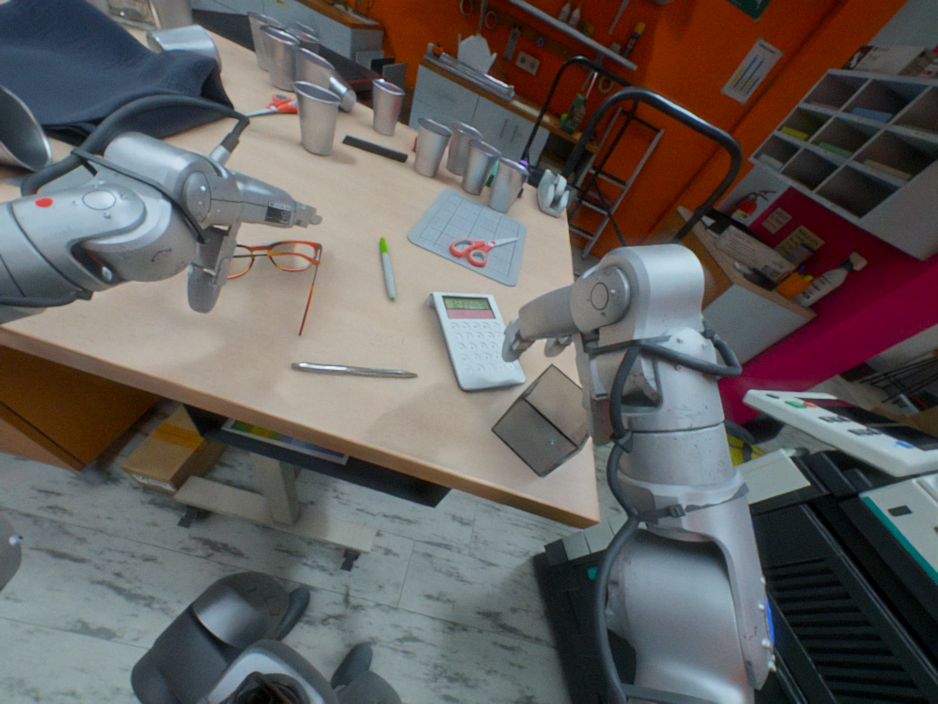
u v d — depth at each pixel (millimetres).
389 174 716
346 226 533
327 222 522
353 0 2362
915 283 1228
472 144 767
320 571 982
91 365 289
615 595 184
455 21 2352
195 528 944
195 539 929
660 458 175
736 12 2110
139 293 331
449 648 974
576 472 382
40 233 183
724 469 171
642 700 144
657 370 176
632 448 188
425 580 1062
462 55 2156
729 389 1763
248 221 302
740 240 1561
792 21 2098
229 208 265
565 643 1002
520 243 721
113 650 758
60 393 709
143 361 291
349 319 408
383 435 327
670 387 173
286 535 1008
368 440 318
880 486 474
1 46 473
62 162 196
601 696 863
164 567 872
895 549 437
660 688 153
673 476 172
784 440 2403
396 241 557
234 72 771
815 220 1652
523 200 915
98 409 811
